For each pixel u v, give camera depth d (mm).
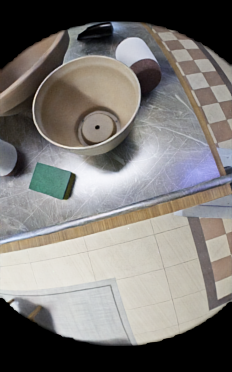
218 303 1074
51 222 285
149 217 269
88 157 293
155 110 291
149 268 1184
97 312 1171
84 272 1231
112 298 1175
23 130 317
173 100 290
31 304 1231
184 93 289
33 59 312
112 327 1140
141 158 282
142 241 1216
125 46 242
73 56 330
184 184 268
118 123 291
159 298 1142
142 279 1177
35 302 1231
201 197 264
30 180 300
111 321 1149
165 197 197
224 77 1314
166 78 297
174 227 1203
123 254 1219
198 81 1334
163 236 1204
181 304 1116
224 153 1064
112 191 280
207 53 1368
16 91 192
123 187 279
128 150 286
